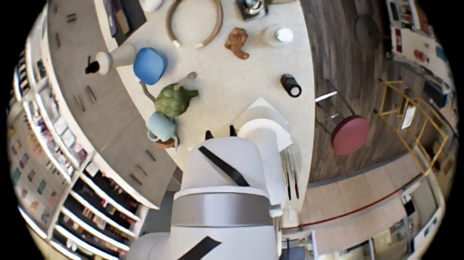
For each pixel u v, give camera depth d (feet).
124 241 3.395
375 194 4.478
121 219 3.814
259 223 0.222
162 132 1.321
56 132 1.861
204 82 1.208
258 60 1.038
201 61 1.087
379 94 3.351
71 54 1.676
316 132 4.930
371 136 4.593
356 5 1.766
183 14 0.825
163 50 1.030
